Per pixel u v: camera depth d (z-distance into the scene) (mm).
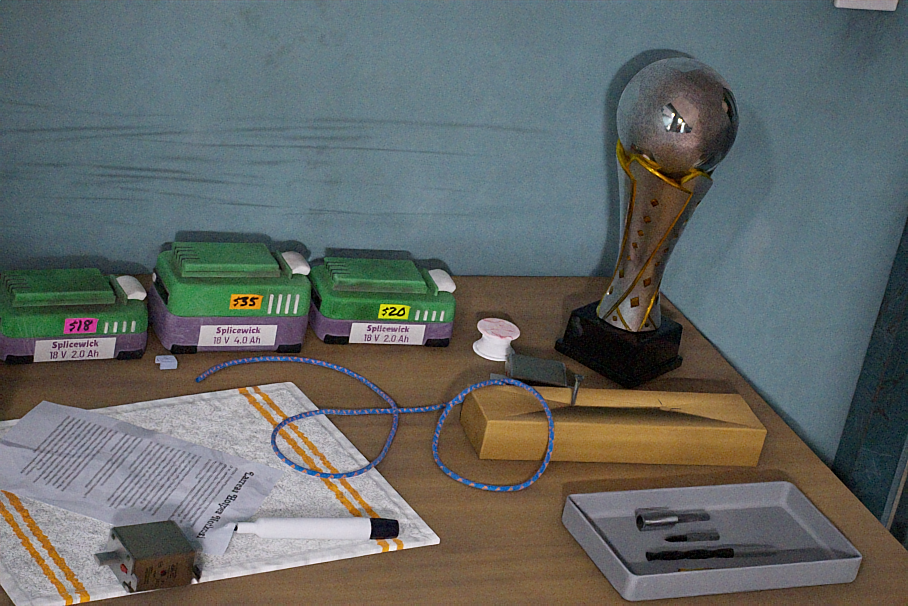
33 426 1799
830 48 2279
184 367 1947
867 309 2460
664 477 1939
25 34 1949
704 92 1978
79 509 1703
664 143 1980
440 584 1717
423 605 1686
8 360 1887
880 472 2526
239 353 1990
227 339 1977
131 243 2082
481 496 1849
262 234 2130
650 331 2091
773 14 2234
